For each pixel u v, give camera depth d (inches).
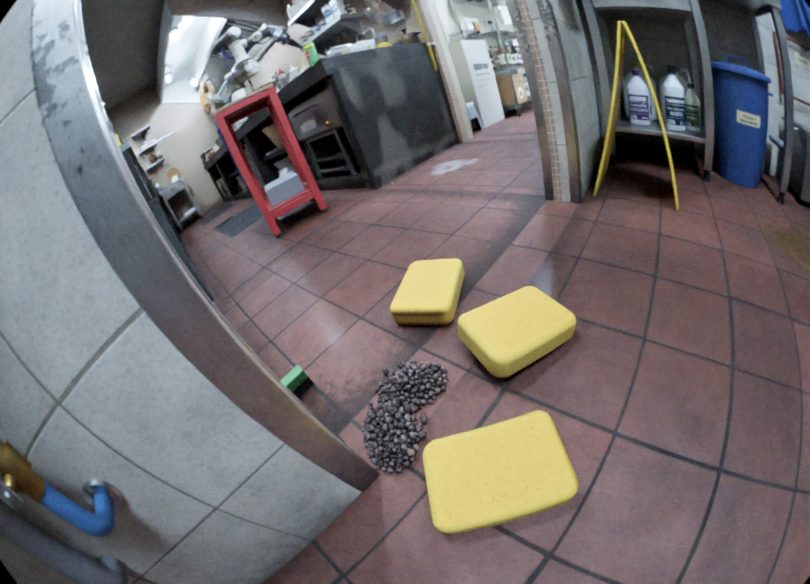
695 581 4.20
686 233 22.84
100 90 68.42
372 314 28.78
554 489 10.88
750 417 8.72
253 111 55.31
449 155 68.45
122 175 4.84
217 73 117.56
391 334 25.81
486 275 28.14
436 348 23.04
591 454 12.97
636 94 31.42
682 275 19.36
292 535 11.97
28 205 2.70
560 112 27.43
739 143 21.49
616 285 21.62
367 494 15.21
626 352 16.84
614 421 13.81
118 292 5.50
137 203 5.40
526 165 49.12
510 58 83.37
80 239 4.33
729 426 9.40
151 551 5.89
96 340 5.07
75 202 3.93
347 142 81.54
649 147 43.69
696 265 19.38
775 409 7.59
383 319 27.70
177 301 6.87
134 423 6.09
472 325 19.49
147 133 121.82
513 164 51.20
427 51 60.11
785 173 15.46
